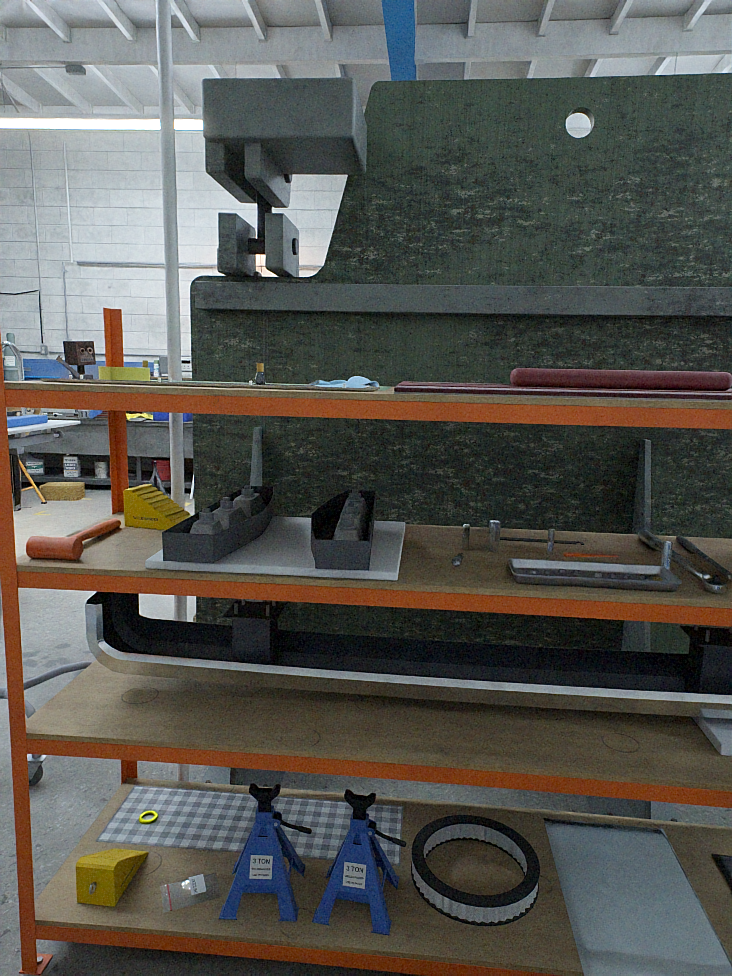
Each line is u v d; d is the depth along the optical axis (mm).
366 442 2463
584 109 2229
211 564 1504
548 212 2279
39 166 8168
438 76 6987
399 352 2399
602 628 2500
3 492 1497
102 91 7591
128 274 8286
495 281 2330
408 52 5405
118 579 1511
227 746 1556
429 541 1819
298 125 1937
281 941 1628
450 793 2424
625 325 2316
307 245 8037
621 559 1692
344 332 2405
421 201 2309
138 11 6029
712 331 2295
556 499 2436
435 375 2401
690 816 2345
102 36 6314
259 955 1639
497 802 2383
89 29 6315
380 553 1615
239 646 1751
